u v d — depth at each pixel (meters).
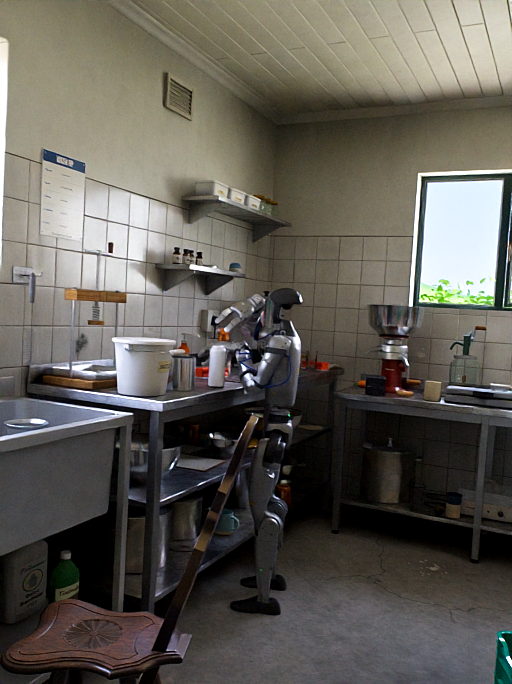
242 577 2.946
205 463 2.801
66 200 2.536
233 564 3.090
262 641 2.386
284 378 2.598
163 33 2.997
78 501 1.953
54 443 1.831
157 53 3.015
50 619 1.633
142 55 2.914
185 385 2.430
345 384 4.093
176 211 3.254
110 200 2.782
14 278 2.325
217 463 2.814
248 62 3.337
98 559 2.554
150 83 2.983
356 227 4.042
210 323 3.561
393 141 3.929
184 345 3.256
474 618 2.671
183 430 3.476
